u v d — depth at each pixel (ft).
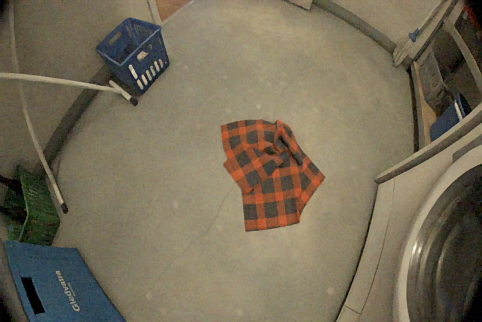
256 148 2.089
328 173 2.000
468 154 0.514
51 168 1.992
